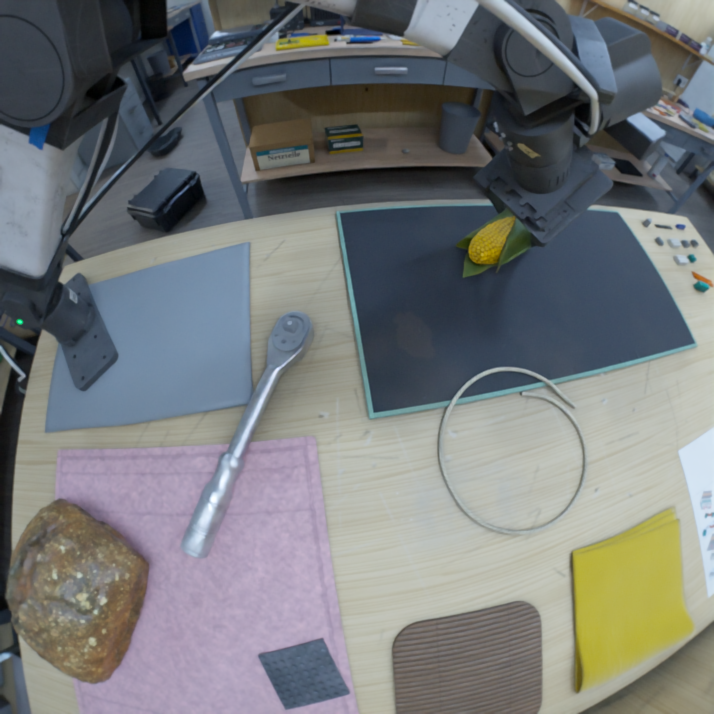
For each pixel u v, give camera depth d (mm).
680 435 272
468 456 275
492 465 271
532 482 262
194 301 344
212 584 219
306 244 382
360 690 181
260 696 173
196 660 184
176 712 154
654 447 269
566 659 181
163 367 308
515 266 367
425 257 369
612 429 281
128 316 336
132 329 328
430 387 300
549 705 159
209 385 300
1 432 1037
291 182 1728
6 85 64
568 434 281
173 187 1471
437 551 239
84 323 309
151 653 181
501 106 165
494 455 275
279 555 235
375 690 181
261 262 370
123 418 282
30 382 297
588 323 334
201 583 219
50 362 310
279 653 191
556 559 229
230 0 905
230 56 815
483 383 302
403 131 1707
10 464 974
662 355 315
